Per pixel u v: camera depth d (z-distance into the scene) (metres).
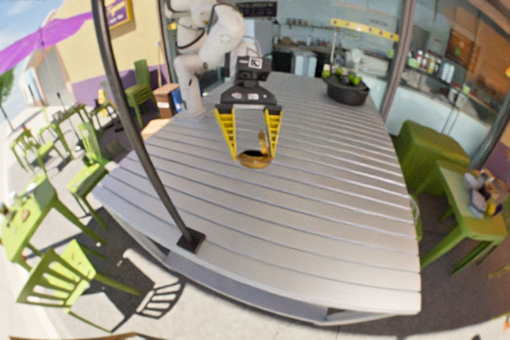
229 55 0.391
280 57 3.764
